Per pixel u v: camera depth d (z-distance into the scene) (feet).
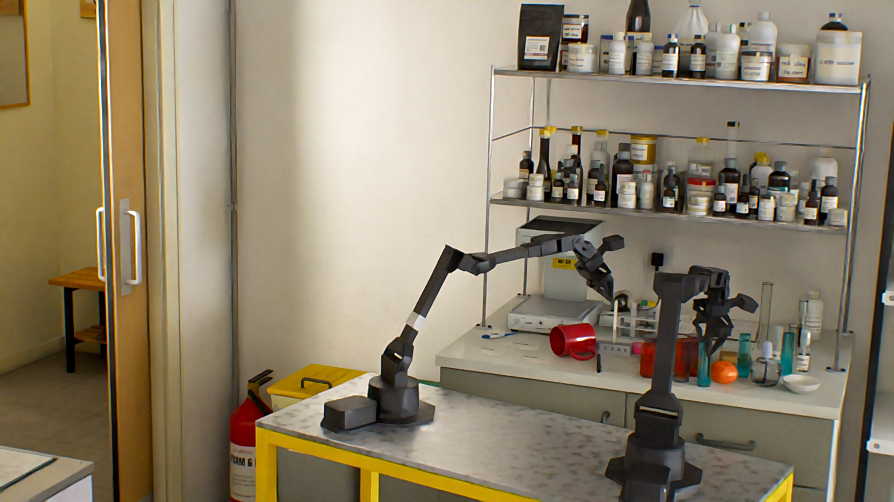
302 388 13.235
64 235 20.535
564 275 12.171
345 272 13.936
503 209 13.152
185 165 13.264
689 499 8.658
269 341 14.447
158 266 13.021
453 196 13.318
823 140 11.908
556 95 12.721
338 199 13.793
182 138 13.157
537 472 9.064
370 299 13.894
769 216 10.838
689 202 11.122
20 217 19.622
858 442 12.342
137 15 12.492
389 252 13.703
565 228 11.705
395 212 13.586
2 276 19.363
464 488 9.021
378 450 9.405
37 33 19.567
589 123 12.658
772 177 11.044
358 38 13.346
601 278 10.570
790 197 10.793
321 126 13.694
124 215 12.601
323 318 14.144
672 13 12.166
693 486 8.827
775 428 10.097
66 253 20.590
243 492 14.062
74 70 19.856
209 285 13.979
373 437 9.670
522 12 11.539
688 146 12.360
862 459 10.887
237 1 13.754
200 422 14.092
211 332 14.123
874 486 12.370
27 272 19.913
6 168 19.203
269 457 9.997
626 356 11.079
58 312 20.759
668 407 8.896
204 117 13.527
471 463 9.200
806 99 11.890
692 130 12.316
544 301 12.147
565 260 12.136
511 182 11.604
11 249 19.498
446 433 9.798
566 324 11.569
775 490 9.012
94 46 19.643
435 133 13.252
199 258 13.720
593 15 12.435
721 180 10.957
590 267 10.714
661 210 11.213
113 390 12.861
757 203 11.149
